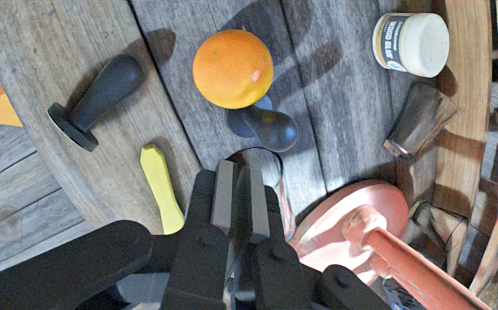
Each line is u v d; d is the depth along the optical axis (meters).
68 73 0.245
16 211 1.032
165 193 0.317
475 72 0.386
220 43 0.243
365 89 0.400
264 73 0.249
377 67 0.396
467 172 0.483
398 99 0.438
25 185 1.013
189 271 0.059
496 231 0.344
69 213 1.134
